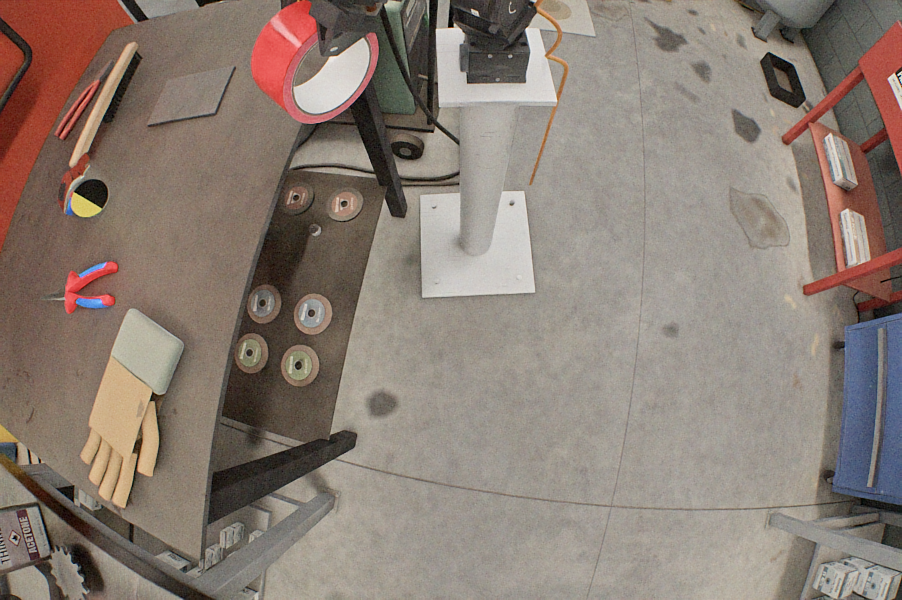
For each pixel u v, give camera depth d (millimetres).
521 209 1350
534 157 1409
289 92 280
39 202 483
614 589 1069
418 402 1234
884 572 612
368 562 1121
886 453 759
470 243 1217
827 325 1233
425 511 1157
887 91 709
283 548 762
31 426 394
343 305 1072
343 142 1447
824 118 1474
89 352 418
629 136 1426
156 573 426
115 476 362
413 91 975
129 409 374
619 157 1405
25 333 428
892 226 1118
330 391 1023
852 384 1011
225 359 412
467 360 1258
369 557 1125
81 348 419
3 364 417
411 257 1336
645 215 1350
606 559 1097
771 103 1482
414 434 1212
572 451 1185
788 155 1412
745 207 1353
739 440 1160
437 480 1179
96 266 424
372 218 1125
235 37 530
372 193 1143
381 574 1110
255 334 1056
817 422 1149
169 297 431
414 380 1249
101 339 421
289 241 1118
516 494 1162
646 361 1238
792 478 1109
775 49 1585
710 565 1062
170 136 487
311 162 1432
